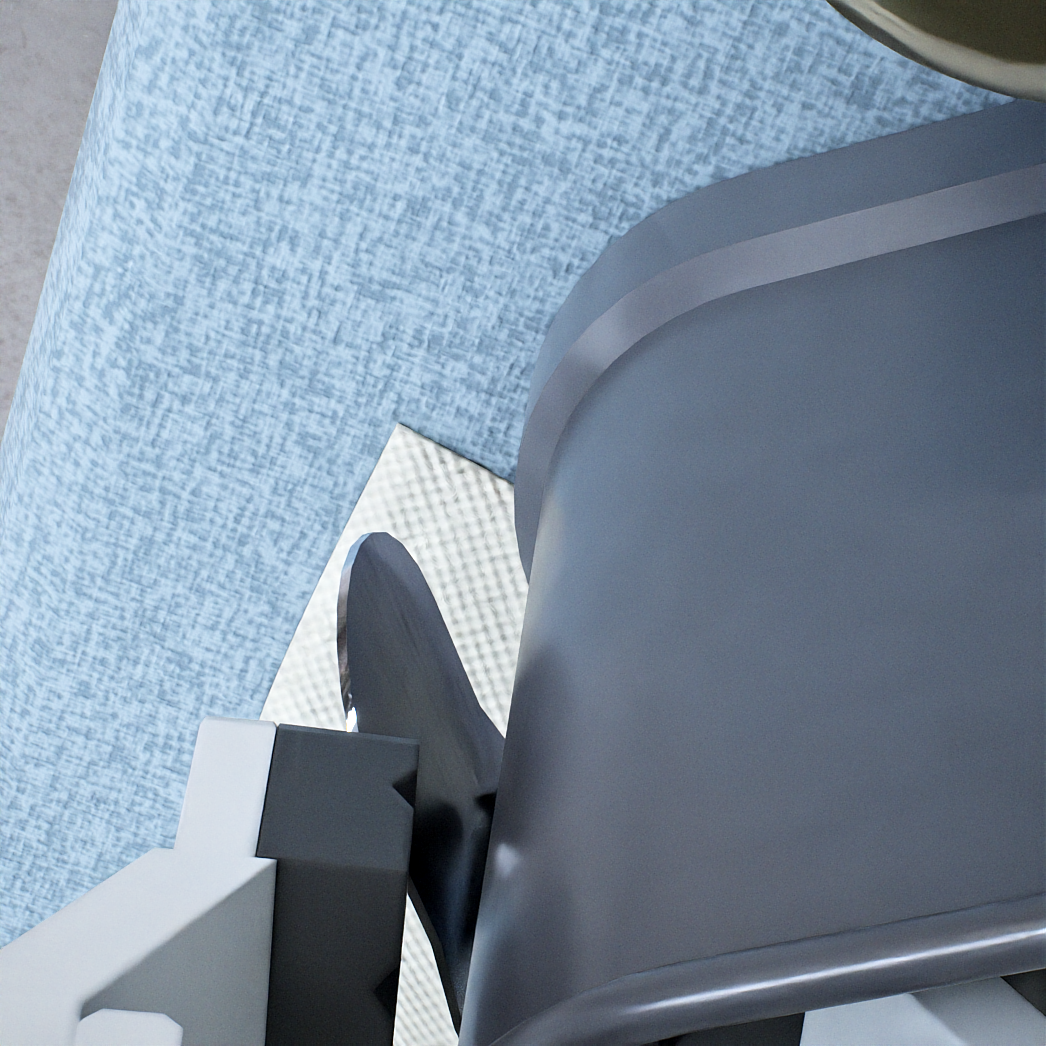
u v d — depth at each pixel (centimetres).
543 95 23.0
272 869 17.6
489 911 19.1
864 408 20.5
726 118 23.0
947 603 18.5
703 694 18.7
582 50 22.7
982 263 21.4
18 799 28.2
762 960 16.2
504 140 23.3
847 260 22.1
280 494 25.7
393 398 24.9
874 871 16.9
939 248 21.8
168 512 25.9
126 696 27.3
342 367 24.8
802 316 21.7
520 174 23.5
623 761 18.6
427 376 24.8
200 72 23.3
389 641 21.8
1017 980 26.5
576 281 24.0
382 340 24.6
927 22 16.2
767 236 22.3
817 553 19.4
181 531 26.0
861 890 16.8
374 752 18.7
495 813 20.3
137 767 27.8
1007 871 16.5
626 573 20.3
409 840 17.9
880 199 22.1
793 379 21.1
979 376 20.3
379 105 23.2
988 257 21.5
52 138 128.1
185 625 26.7
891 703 18.0
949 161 22.2
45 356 25.6
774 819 17.5
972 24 16.3
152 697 27.3
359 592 21.4
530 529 24.0
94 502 25.9
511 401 24.8
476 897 22.6
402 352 24.6
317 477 25.5
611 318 22.8
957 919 15.9
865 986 16.0
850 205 22.2
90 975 16.3
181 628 26.7
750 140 23.1
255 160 23.6
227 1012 17.6
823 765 17.8
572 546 21.3
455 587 26.0
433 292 24.2
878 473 19.9
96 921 16.8
